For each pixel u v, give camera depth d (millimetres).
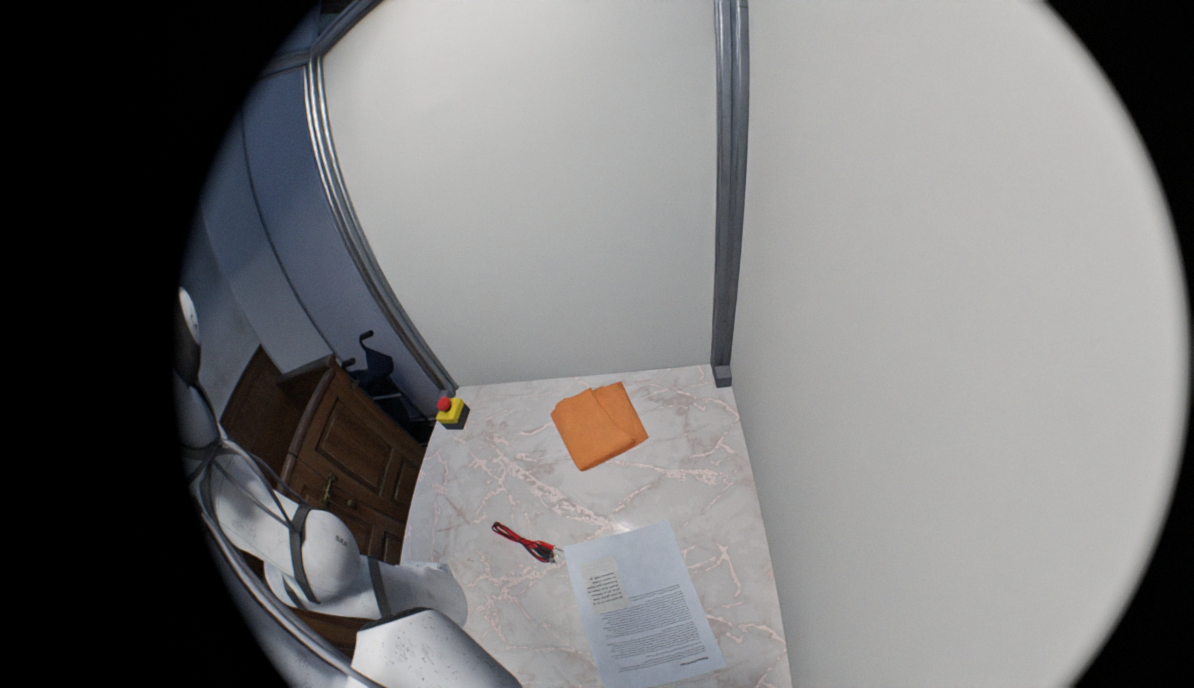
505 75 244
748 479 541
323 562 89
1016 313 65
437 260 445
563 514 496
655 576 419
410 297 487
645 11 209
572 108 312
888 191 131
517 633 319
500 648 288
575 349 671
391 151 258
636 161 392
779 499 392
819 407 267
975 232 79
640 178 413
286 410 526
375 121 198
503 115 293
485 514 480
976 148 60
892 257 144
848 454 214
